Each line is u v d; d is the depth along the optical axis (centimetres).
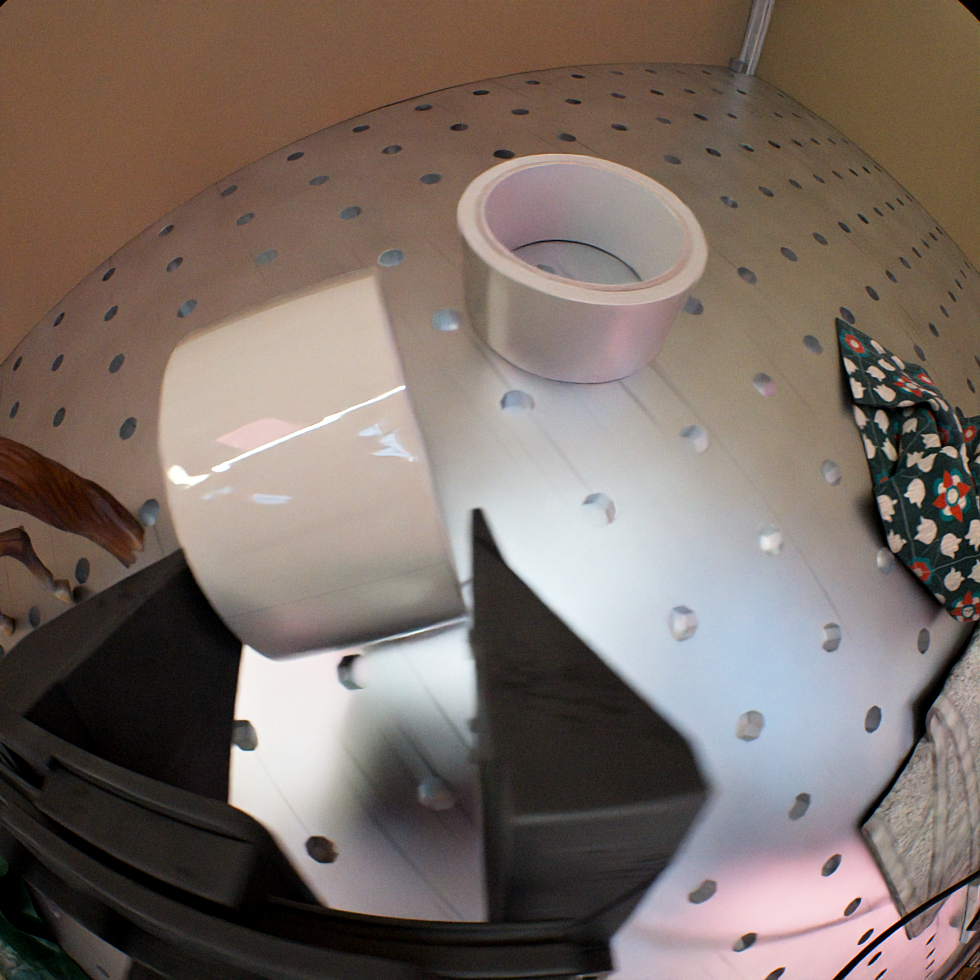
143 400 18.9
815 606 15.4
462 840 13.2
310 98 23.1
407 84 26.0
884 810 11.4
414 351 19.1
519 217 19.1
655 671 15.0
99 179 17.5
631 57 30.8
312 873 12.6
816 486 17.0
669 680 14.9
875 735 13.4
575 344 16.1
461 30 22.8
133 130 16.4
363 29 19.5
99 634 5.5
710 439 17.7
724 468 17.3
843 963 8.2
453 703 14.8
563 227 20.3
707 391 18.4
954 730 11.3
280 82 20.5
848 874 11.0
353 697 14.9
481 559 8.3
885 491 15.6
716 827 12.9
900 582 15.5
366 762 14.2
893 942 7.5
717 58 33.0
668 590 15.9
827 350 19.3
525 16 23.2
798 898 11.1
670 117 26.9
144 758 5.8
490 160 23.8
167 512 17.0
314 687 15.0
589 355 16.6
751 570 16.0
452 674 15.2
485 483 17.2
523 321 15.9
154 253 22.6
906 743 13.0
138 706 6.0
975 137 11.9
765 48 29.5
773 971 9.8
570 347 16.3
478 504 17.0
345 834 13.2
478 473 17.4
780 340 19.4
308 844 13.3
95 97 11.9
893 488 15.3
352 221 22.0
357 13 17.9
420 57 24.0
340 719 14.6
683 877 12.3
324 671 15.2
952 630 14.4
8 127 7.7
